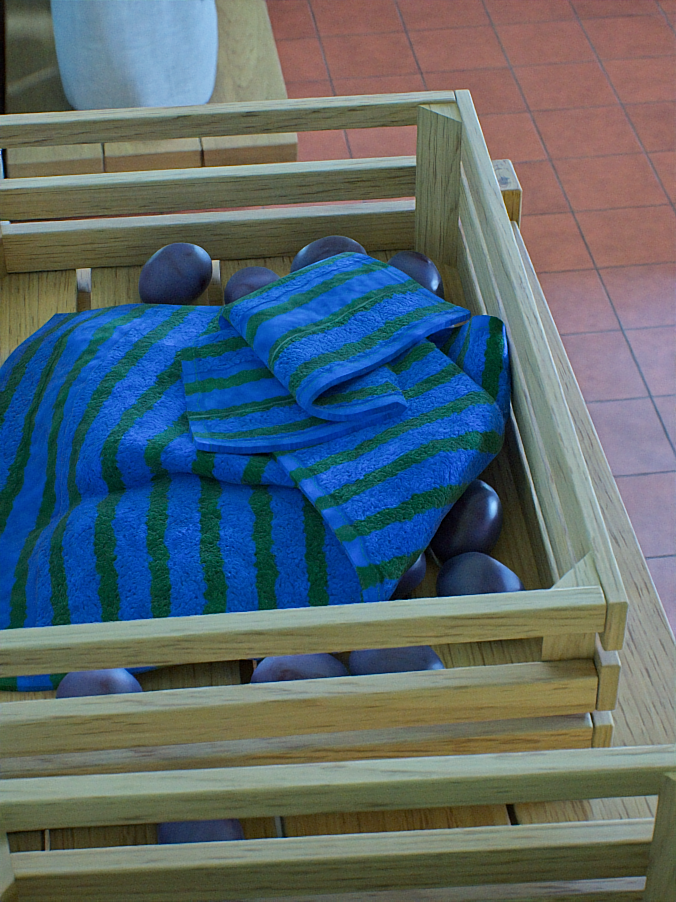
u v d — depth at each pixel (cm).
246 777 70.2
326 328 97.8
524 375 92.6
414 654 84.4
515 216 119.2
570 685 79.7
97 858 72.5
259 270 107.4
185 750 80.7
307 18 335.3
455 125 107.4
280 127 108.5
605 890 75.0
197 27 277.8
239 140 279.9
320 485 90.0
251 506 91.2
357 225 113.1
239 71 295.8
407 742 81.0
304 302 99.7
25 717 78.1
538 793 70.8
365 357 96.1
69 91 280.3
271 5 339.2
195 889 73.0
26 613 89.9
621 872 74.0
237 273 107.8
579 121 307.2
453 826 82.4
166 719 78.6
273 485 92.6
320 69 321.1
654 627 91.6
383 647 77.3
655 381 254.6
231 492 92.2
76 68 275.1
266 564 88.8
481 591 87.9
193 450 92.4
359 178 111.1
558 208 287.5
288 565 89.0
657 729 86.6
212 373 98.2
